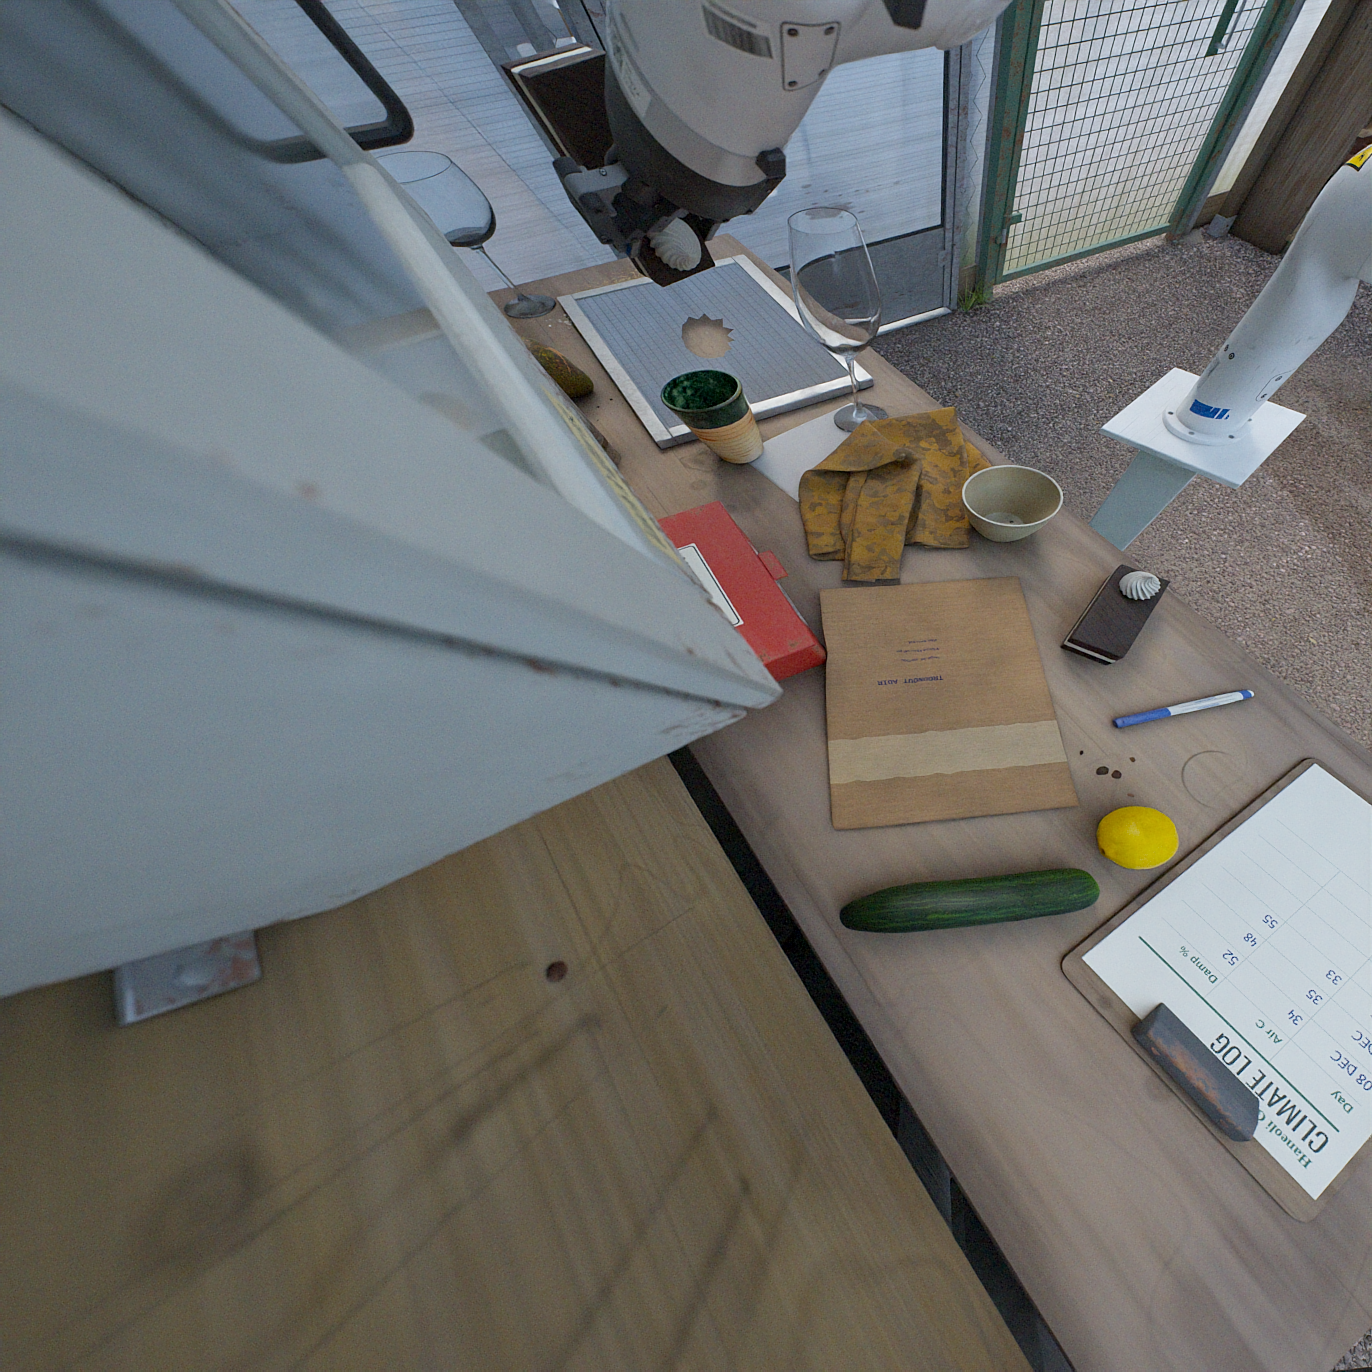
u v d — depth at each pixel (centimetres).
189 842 7.0
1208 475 60.9
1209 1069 30.2
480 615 5.6
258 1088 10.4
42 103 21.1
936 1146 29.6
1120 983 32.8
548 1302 11.7
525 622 6.1
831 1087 26.0
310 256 26.2
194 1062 9.9
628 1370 12.1
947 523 49.4
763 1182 18.7
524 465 19.6
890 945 34.1
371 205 21.8
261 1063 10.7
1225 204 226.7
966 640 44.3
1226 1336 26.3
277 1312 8.8
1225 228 235.3
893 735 40.4
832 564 48.5
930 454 53.7
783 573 39.6
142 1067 9.4
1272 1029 31.8
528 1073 14.7
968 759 39.5
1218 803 38.5
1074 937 34.4
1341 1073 30.8
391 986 13.5
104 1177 8.4
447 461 6.6
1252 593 147.7
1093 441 176.1
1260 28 165.8
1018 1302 30.7
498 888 18.1
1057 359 196.3
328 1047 11.7
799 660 39.2
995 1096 30.6
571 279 70.3
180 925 9.5
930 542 48.3
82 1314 7.5
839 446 53.2
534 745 9.8
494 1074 14.0
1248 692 41.7
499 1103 13.6
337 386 5.5
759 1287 16.0
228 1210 9.1
